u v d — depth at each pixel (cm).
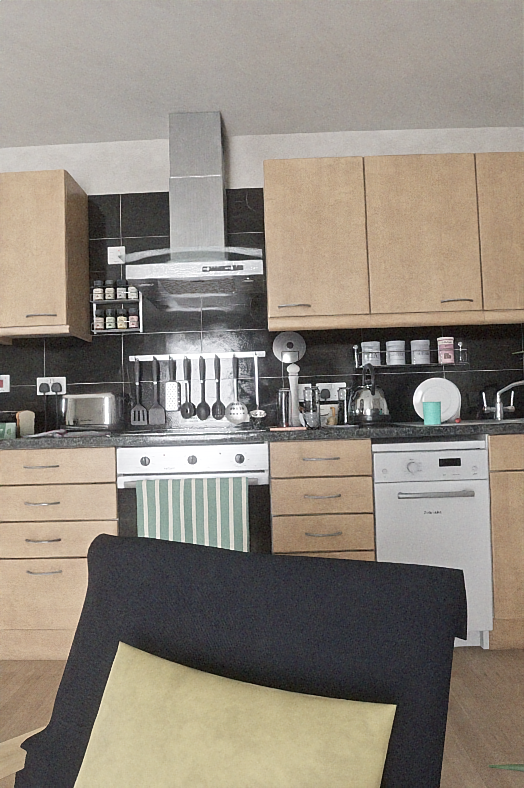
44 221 244.2
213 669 70.6
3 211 244.8
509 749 151.4
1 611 212.8
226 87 234.3
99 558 88.0
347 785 51.0
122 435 215.6
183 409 267.6
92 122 258.5
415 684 60.2
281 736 54.7
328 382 270.7
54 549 213.1
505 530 209.5
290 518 211.5
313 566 72.1
